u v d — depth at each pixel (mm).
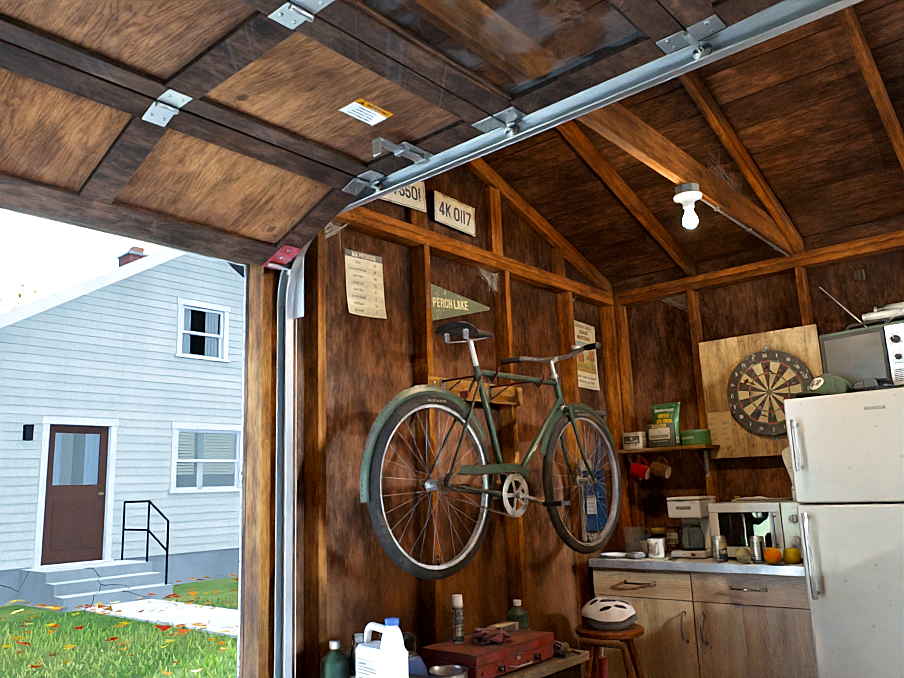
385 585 2991
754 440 3986
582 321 4514
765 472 4026
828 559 3024
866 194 3654
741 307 4223
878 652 2870
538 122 2004
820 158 3491
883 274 3766
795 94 3180
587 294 4432
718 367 4165
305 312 2888
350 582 2859
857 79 3056
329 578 2787
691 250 4328
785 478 3955
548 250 4345
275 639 2432
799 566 3233
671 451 4280
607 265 4625
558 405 3424
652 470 4142
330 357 2961
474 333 3006
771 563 3317
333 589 2793
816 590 2991
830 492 3049
